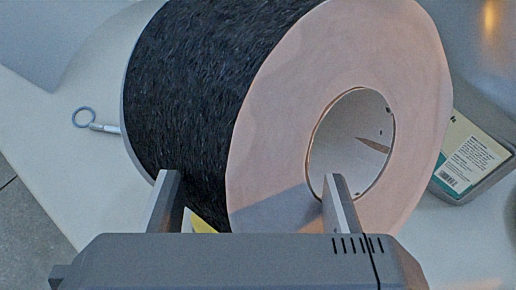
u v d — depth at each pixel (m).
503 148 0.389
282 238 0.138
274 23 0.157
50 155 0.465
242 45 0.159
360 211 0.232
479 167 0.433
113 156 0.478
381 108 0.219
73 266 0.128
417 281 0.142
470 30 0.334
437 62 0.222
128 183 0.474
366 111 0.229
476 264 0.526
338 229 0.168
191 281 0.120
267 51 0.151
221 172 0.164
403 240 0.516
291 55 0.157
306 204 0.199
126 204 0.469
